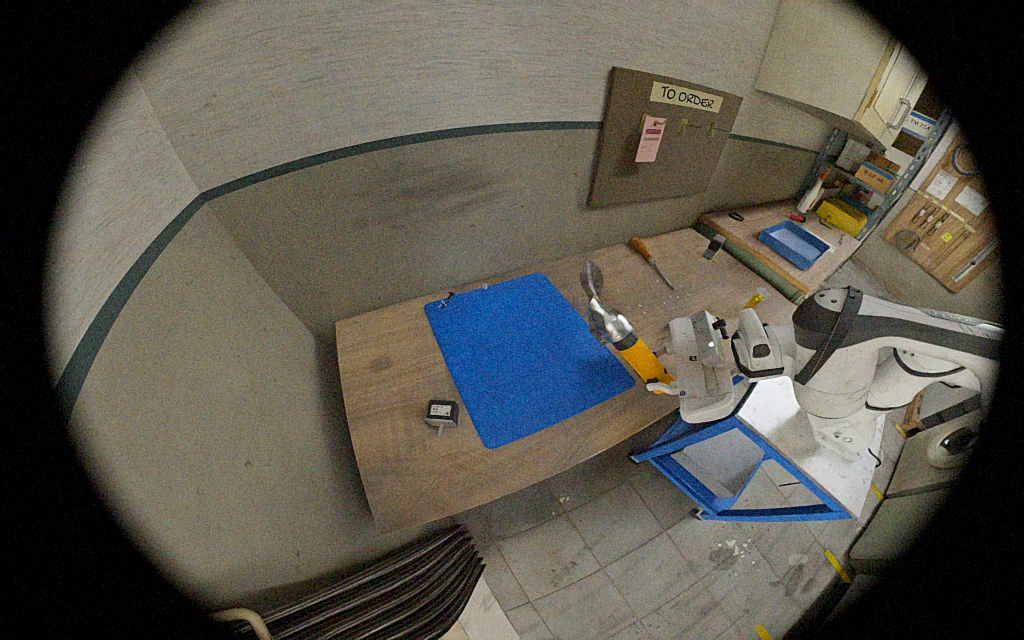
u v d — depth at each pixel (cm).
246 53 17.7
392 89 30.4
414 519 31.4
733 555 72.9
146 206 16.7
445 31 26.4
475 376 48.9
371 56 25.5
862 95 29.8
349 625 12.0
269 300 42.4
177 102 16.8
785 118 65.4
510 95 37.8
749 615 51.4
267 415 30.0
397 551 40.0
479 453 39.5
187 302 22.0
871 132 40.6
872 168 74.6
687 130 54.9
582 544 83.8
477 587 70.4
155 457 11.4
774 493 89.9
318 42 21.1
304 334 52.8
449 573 40.6
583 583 71.9
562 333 56.1
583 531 87.7
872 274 221.7
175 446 13.9
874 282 214.1
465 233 56.5
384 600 19.9
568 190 58.6
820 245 75.2
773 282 72.1
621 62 38.3
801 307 24.0
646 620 58.2
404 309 59.9
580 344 54.3
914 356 24.2
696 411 32.0
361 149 35.3
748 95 53.0
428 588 31.8
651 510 92.5
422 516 31.9
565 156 51.4
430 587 32.3
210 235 28.5
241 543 14.2
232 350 28.1
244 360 29.9
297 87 24.3
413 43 26.3
